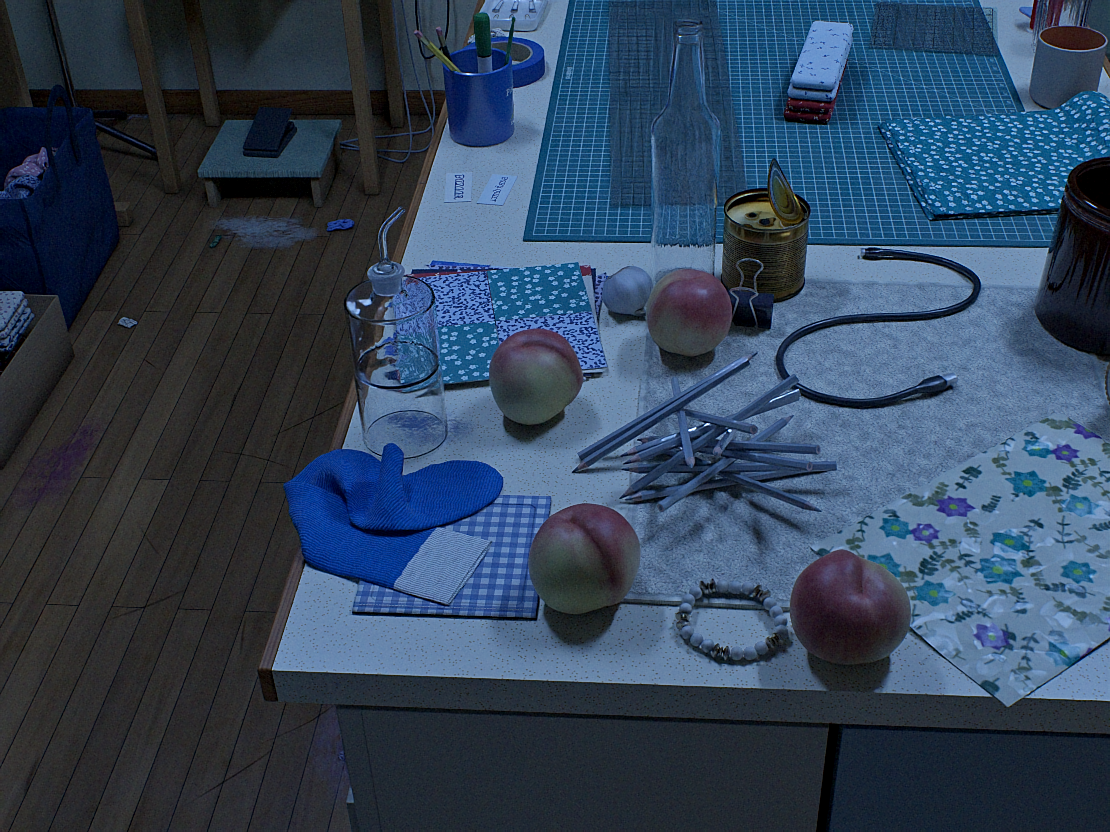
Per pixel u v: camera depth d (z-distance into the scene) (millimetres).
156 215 3472
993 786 1093
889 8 1996
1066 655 1025
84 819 2045
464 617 1079
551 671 1033
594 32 1969
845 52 1767
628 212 1562
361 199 3503
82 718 2197
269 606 2380
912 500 1160
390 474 1160
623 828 1159
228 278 3225
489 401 1297
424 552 1128
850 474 1192
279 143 3491
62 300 3023
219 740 2154
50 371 2881
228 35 3790
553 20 2016
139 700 2223
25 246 2917
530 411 1233
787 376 1294
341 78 3839
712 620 1068
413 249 1519
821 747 1082
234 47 3809
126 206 3412
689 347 1304
